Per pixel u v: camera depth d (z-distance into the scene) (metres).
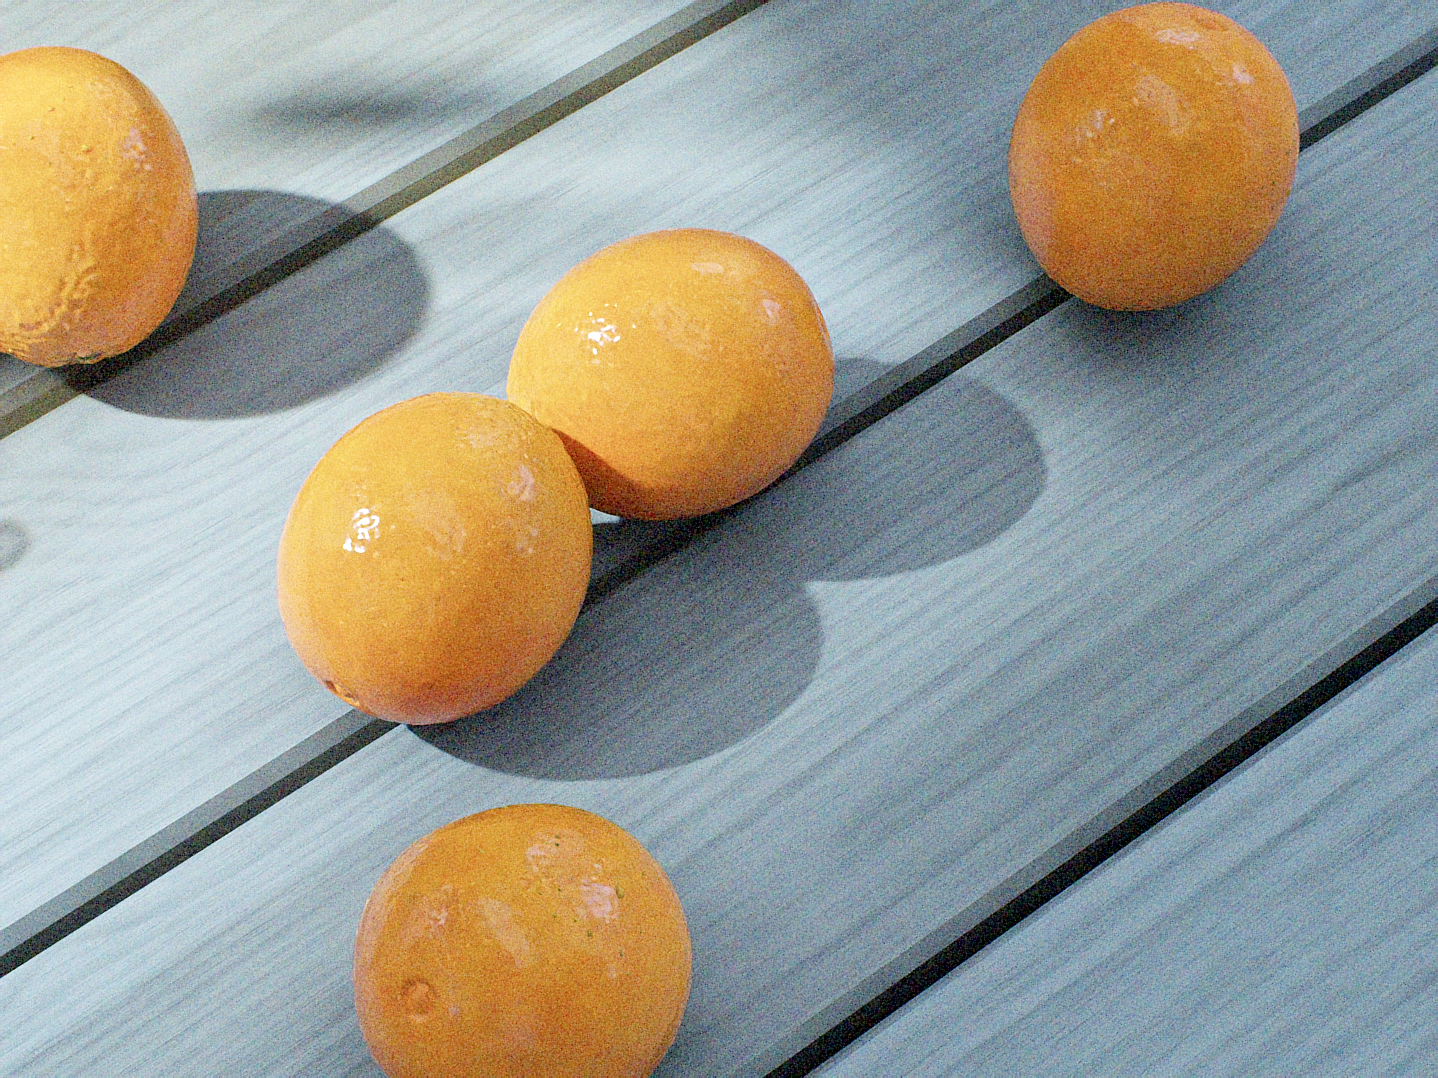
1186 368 1.039
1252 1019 0.917
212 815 0.952
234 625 0.984
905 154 1.087
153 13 1.115
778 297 0.959
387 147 1.084
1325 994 0.922
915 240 1.067
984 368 1.038
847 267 1.061
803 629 0.985
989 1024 0.915
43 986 0.918
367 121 1.090
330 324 1.045
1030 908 0.954
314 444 1.020
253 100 1.094
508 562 0.914
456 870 0.844
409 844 0.943
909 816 0.951
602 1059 0.846
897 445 1.022
